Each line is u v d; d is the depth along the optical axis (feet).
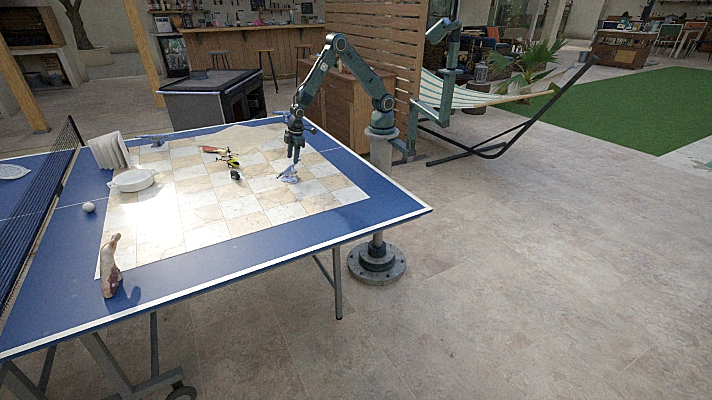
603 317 5.814
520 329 5.616
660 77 23.209
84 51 27.882
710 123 14.758
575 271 6.798
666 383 4.814
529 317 5.826
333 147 6.139
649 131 13.972
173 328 5.679
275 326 5.701
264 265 3.417
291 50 21.570
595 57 7.562
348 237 3.810
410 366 5.063
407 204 4.416
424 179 10.311
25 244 3.573
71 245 3.721
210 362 5.141
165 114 16.413
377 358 5.179
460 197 9.362
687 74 24.081
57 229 3.984
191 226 4.013
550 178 10.311
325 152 5.941
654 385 4.790
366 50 11.625
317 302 6.146
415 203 4.437
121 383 3.968
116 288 3.118
